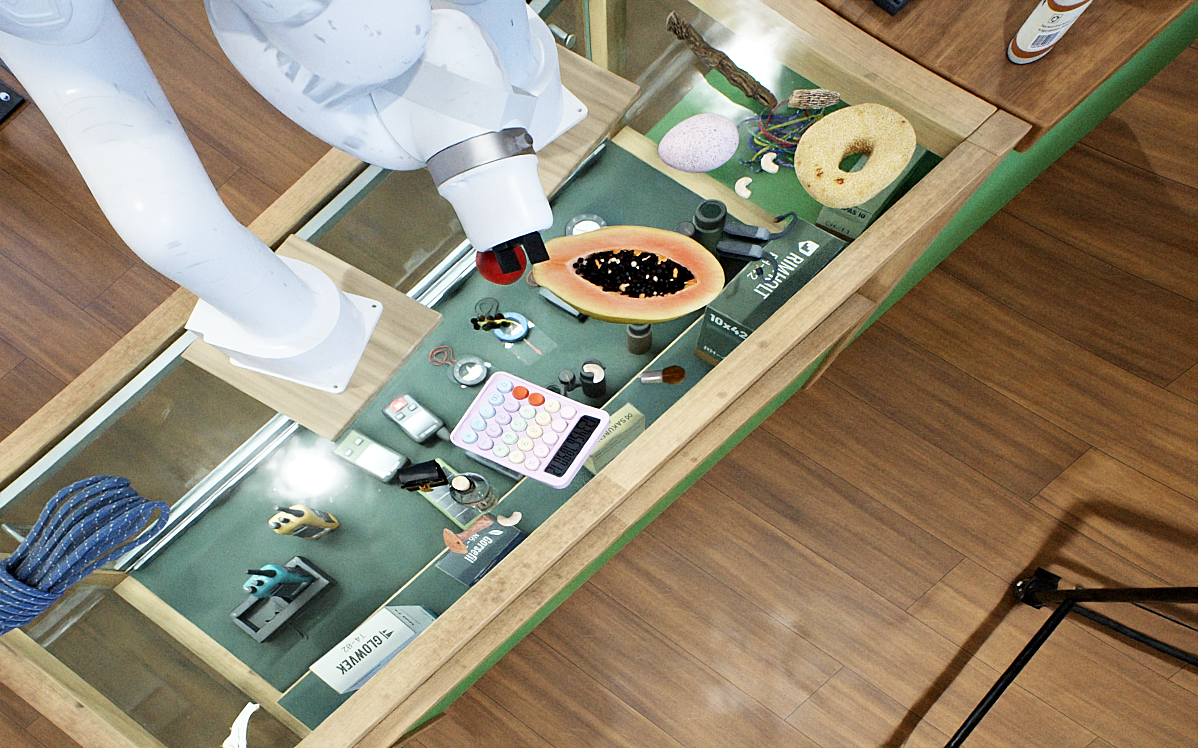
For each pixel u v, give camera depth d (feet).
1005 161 3.208
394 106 1.757
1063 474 5.358
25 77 1.836
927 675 5.283
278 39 1.475
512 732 5.502
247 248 2.017
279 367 2.554
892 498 5.446
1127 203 5.543
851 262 2.612
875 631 5.349
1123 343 5.428
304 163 6.195
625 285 2.508
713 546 5.523
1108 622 4.805
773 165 2.643
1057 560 5.294
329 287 2.464
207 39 6.373
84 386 2.827
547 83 2.474
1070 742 5.153
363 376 2.680
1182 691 5.135
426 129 1.762
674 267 2.468
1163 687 5.146
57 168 6.374
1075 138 4.950
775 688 5.366
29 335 6.239
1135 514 5.285
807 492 5.507
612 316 2.463
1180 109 5.588
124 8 6.444
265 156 6.233
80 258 6.277
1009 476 5.390
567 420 2.615
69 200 6.339
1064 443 5.382
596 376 2.620
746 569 5.481
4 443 2.828
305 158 6.199
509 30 2.280
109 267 6.246
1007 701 5.217
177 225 1.822
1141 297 5.456
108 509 2.473
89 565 2.623
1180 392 5.356
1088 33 2.621
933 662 5.289
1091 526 5.301
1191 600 3.690
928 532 5.395
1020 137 2.615
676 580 5.519
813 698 5.334
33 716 5.856
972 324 5.540
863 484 5.476
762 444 5.579
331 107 1.636
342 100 1.616
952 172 2.615
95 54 1.802
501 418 2.615
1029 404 5.436
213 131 6.296
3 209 6.373
